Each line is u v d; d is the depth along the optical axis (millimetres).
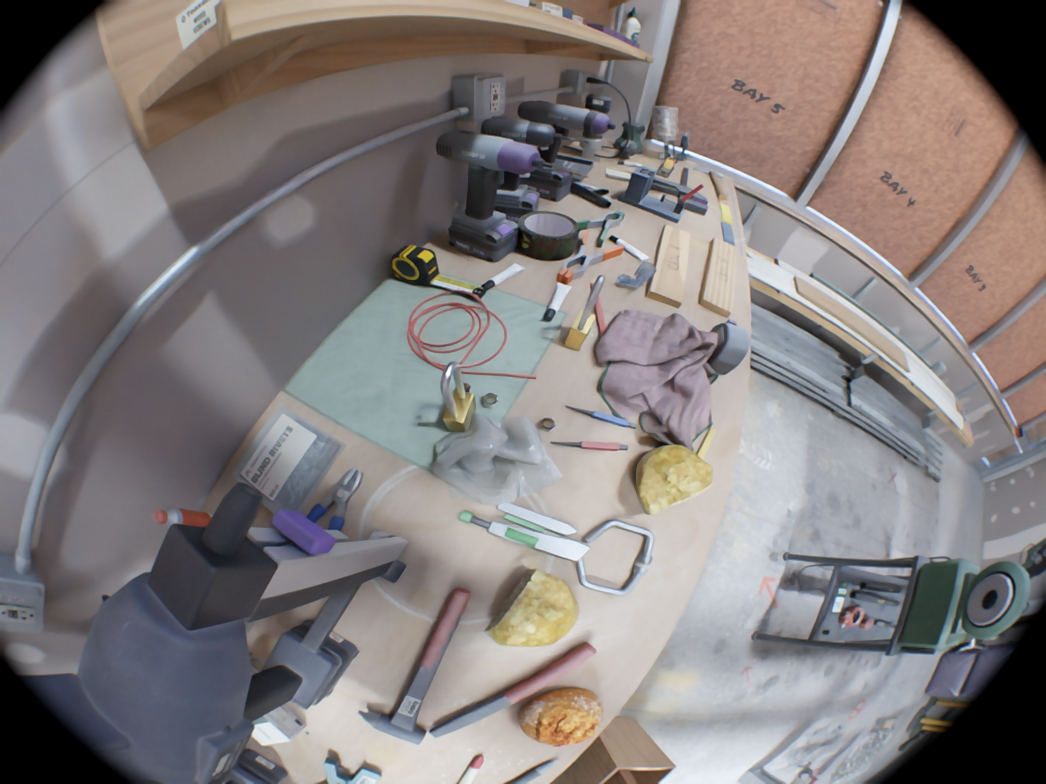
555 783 352
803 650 675
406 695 221
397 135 335
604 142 1025
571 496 377
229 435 366
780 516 1048
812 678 558
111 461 184
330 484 371
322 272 411
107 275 136
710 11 383
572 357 476
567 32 214
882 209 716
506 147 364
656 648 271
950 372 846
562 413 432
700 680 699
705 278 580
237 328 320
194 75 59
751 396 1346
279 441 344
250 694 107
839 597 581
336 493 354
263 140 207
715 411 437
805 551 949
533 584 286
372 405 428
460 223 536
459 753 182
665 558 334
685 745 495
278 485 317
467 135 379
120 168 93
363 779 122
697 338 425
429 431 412
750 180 1059
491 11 123
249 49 62
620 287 556
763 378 1402
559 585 284
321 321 461
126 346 184
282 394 432
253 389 385
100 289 135
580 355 478
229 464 371
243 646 77
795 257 1181
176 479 285
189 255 198
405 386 444
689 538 346
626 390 418
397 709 208
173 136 113
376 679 243
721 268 585
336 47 164
